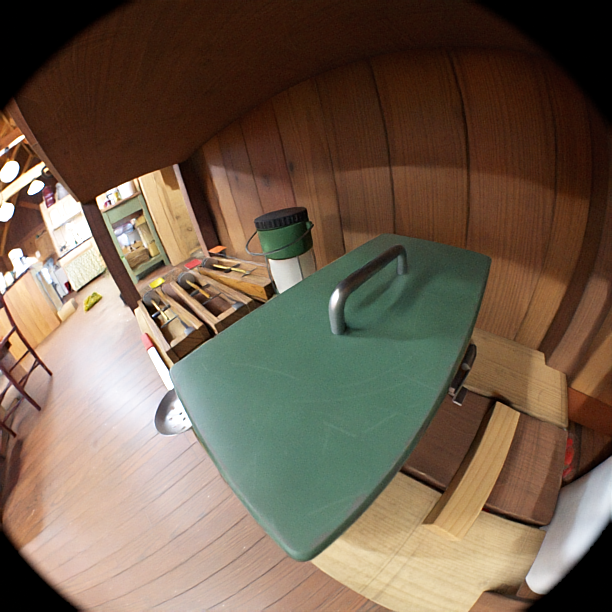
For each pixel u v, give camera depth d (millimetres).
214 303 586
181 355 416
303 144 389
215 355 171
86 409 570
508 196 200
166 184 1569
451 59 106
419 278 203
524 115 97
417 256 242
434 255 238
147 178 1312
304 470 91
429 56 121
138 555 194
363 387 123
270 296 535
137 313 678
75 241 3015
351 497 76
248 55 132
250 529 282
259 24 73
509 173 178
